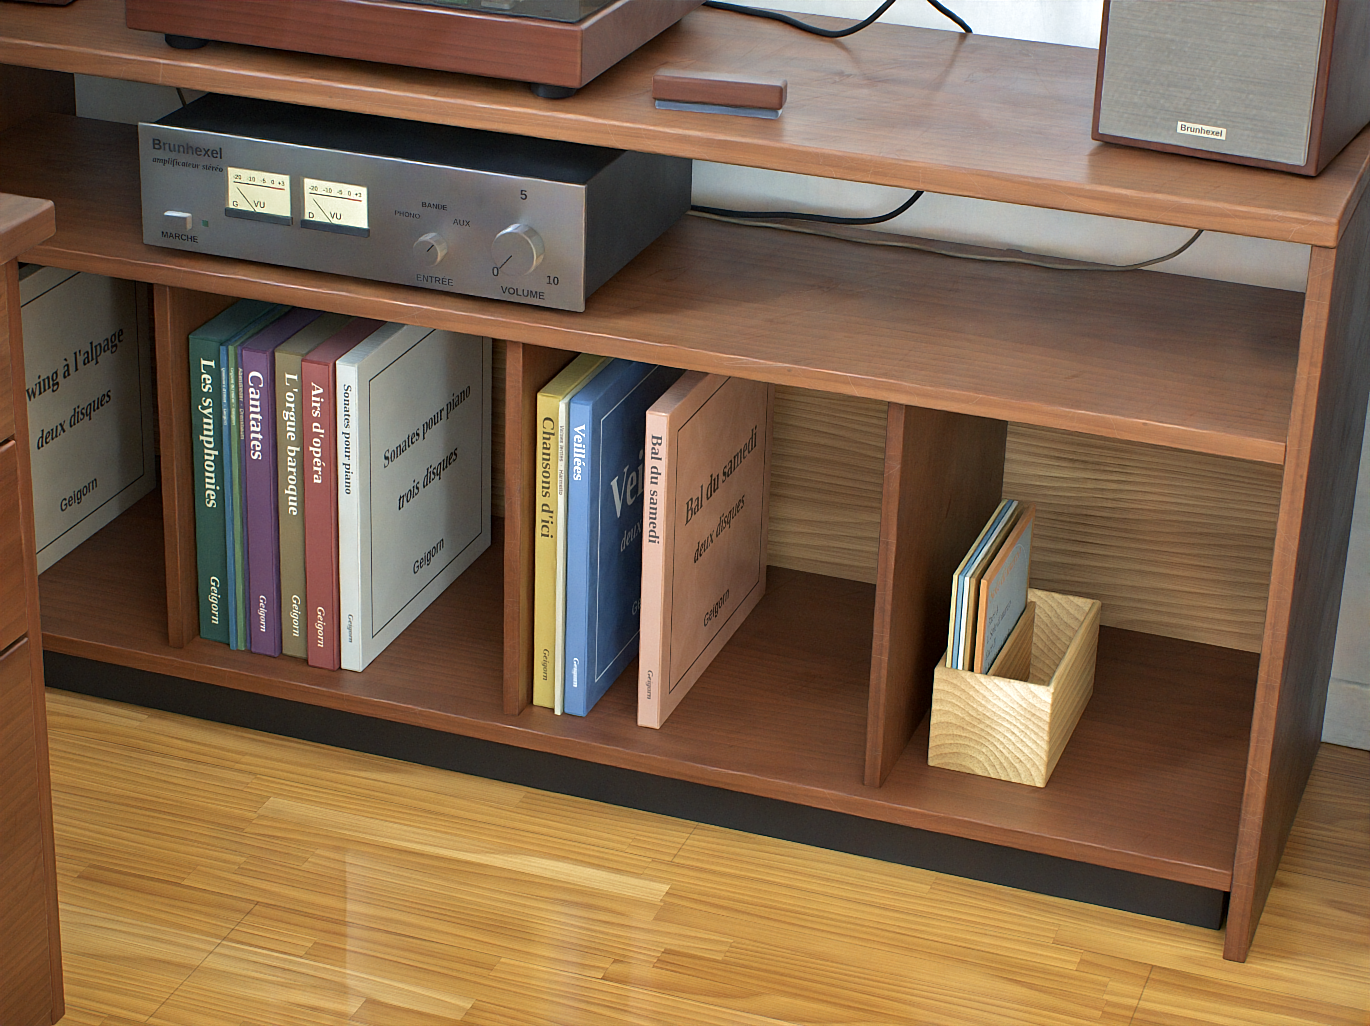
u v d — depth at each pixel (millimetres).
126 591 2983
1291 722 2614
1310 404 2364
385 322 2813
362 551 2793
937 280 2716
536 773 2810
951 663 2673
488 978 2520
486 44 2498
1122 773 2706
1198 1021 2495
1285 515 2407
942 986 2531
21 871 2200
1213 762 2731
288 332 2777
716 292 2668
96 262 2711
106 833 2717
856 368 2509
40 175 2912
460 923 2597
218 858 2684
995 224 2872
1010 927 2620
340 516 2778
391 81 2555
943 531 2738
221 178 2653
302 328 2792
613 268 2659
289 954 2544
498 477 3163
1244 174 2390
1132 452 2905
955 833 2632
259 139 2626
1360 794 2859
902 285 2701
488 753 2820
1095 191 2352
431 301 2624
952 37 2746
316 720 2874
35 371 2935
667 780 2763
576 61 2476
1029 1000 2516
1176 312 2659
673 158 2767
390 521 2845
